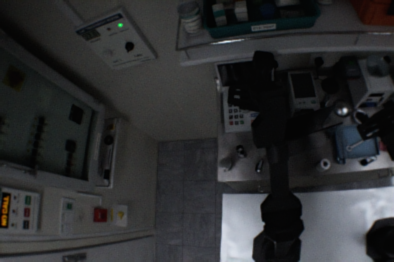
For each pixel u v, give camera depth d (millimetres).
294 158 908
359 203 751
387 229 635
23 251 653
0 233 577
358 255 684
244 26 498
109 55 814
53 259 807
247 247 822
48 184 759
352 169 820
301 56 891
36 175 655
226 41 482
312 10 473
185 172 1990
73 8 602
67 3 571
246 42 525
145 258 1652
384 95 754
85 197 1118
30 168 664
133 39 760
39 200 808
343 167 835
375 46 429
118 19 655
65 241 901
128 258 1423
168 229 1857
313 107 836
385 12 392
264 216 487
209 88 1194
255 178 926
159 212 1929
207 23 525
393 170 975
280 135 401
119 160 1495
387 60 770
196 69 1022
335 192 796
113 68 932
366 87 747
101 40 747
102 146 1297
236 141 1001
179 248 1776
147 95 1262
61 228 898
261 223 841
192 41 572
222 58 536
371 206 731
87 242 1053
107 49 795
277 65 914
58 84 825
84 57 883
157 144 2124
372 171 935
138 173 1737
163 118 1601
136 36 745
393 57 790
